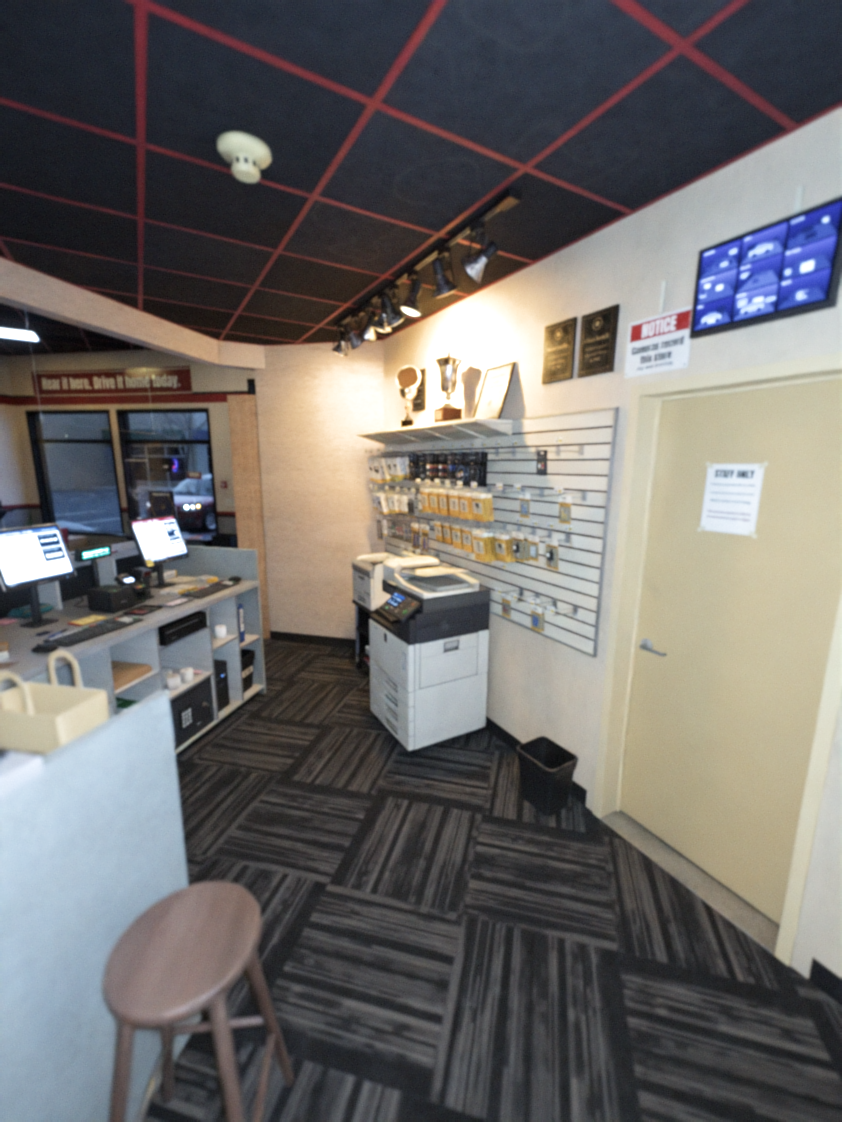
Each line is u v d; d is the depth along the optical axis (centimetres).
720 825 215.7
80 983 118.3
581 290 236.8
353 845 237.3
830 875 169.7
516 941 190.9
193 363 811.0
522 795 272.0
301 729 339.9
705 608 211.9
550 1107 142.6
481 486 294.5
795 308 157.5
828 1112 143.1
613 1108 142.6
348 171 182.4
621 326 219.6
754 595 194.3
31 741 122.5
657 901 209.3
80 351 850.7
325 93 144.8
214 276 286.4
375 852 233.2
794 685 185.2
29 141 169.5
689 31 123.7
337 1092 145.3
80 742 114.0
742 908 206.5
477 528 310.2
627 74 136.9
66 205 210.7
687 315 193.3
